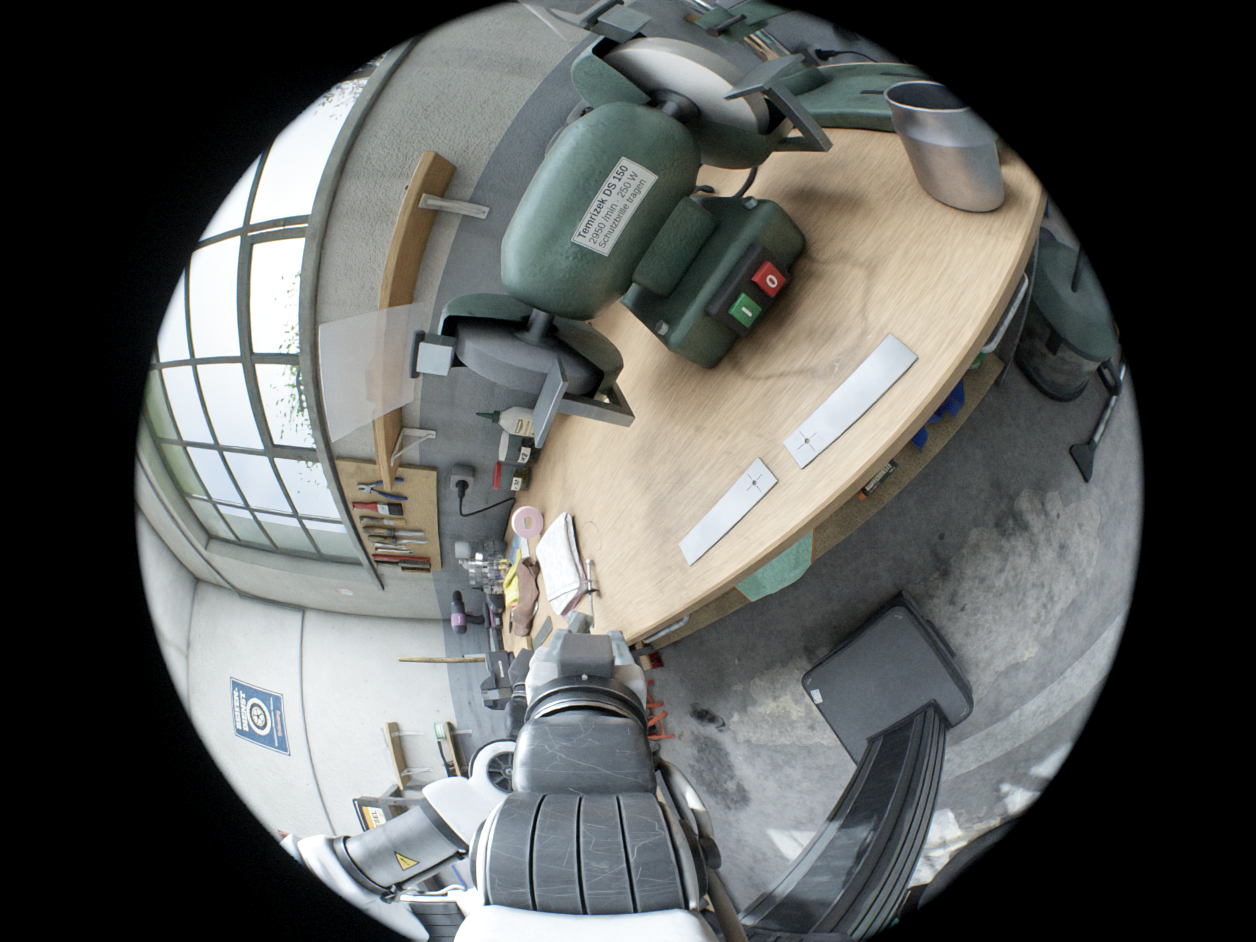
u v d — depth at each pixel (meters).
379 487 0.655
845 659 0.568
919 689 0.364
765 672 0.992
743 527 0.207
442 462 0.722
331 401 0.416
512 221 0.135
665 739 1.385
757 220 0.134
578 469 0.472
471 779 0.107
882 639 0.498
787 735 0.816
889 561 0.684
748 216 0.137
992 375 0.313
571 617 0.306
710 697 1.194
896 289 0.105
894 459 0.597
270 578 0.635
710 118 0.087
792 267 0.171
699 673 1.282
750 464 0.207
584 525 0.433
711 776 1.043
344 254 0.216
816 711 0.758
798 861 0.137
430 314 0.420
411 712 1.066
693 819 1.017
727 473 0.225
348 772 0.466
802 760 0.714
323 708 0.647
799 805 0.611
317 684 0.719
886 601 0.666
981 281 0.051
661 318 0.216
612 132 0.081
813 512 0.164
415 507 0.778
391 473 0.530
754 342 0.207
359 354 0.390
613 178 0.107
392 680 1.126
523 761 0.073
